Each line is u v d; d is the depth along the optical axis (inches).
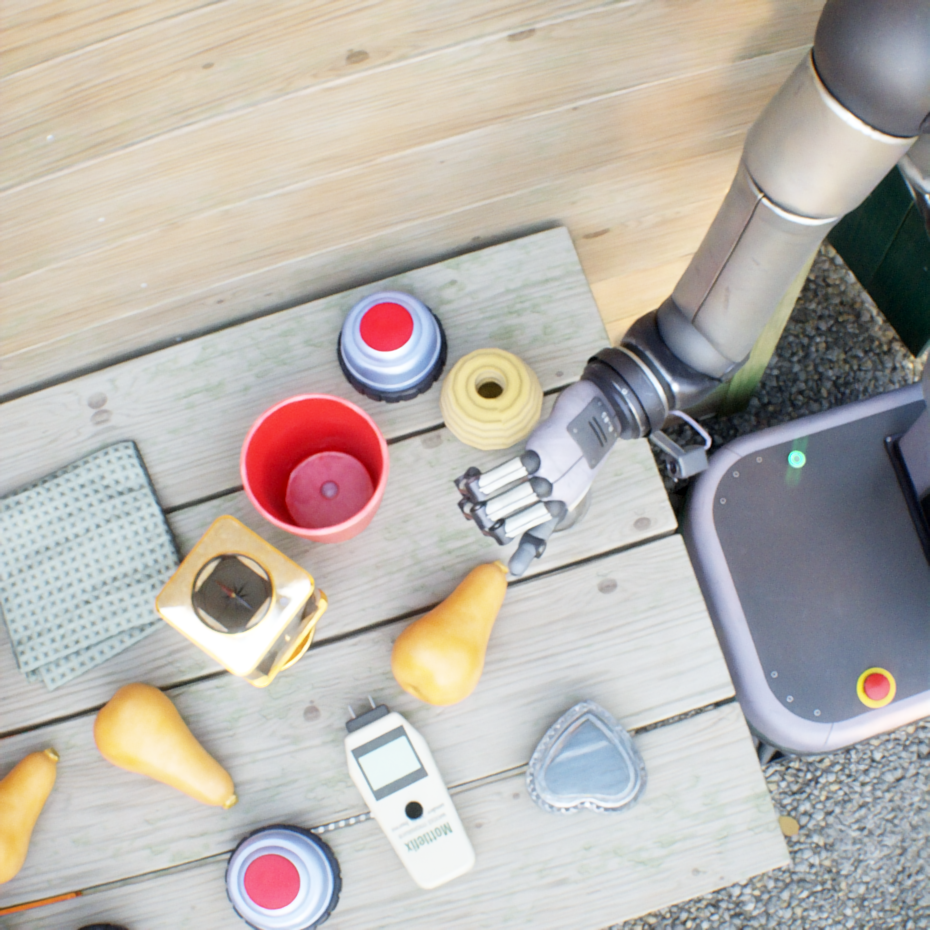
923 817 69.17
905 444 63.19
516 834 39.77
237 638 37.36
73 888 39.84
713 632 41.18
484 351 41.05
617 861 39.40
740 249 31.30
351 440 41.90
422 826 38.94
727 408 74.26
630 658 41.08
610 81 37.97
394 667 39.55
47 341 42.54
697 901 68.68
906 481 64.11
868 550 63.57
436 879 38.49
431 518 42.55
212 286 42.75
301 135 35.90
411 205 41.71
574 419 34.74
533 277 44.61
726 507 64.50
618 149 42.17
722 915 68.40
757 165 28.90
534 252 44.86
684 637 41.17
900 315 74.14
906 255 69.54
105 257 38.67
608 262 50.63
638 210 46.99
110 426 43.91
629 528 42.17
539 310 44.28
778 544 63.89
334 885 38.94
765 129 28.60
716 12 35.85
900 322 74.62
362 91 34.77
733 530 64.18
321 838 39.87
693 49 37.47
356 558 42.32
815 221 29.41
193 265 40.93
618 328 57.55
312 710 41.09
